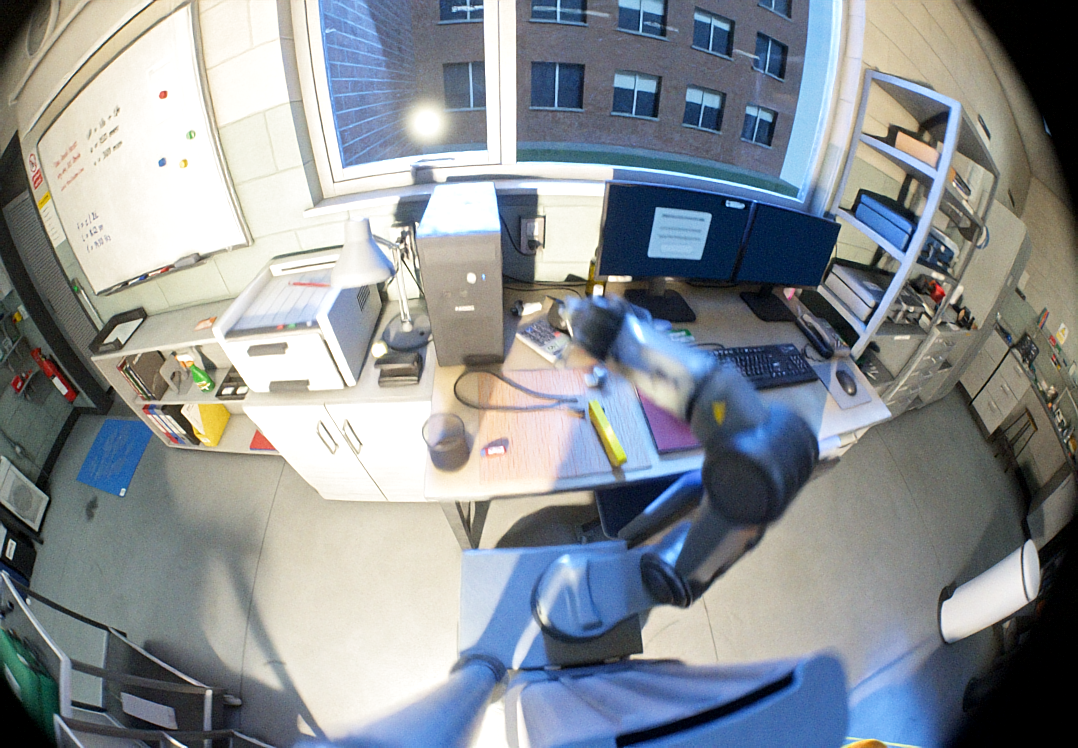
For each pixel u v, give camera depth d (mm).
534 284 1134
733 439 230
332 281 597
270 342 721
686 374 273
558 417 751
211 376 1267
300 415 857
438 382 834
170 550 1019
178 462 1379
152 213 744
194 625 804
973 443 1088
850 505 1134
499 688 347
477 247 638
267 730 578
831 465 476
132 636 629
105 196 617
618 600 382
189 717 409
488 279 692
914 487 1072
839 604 809
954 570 569
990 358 1055
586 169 970
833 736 51
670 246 902
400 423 901
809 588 913
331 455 1012
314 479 1137
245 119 655
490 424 740
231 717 565
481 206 729
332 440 949
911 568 754
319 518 1265
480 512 1318
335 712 705
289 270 943
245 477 1371
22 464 745
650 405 752
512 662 381
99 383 1580
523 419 749
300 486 1367
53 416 1193
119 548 923
